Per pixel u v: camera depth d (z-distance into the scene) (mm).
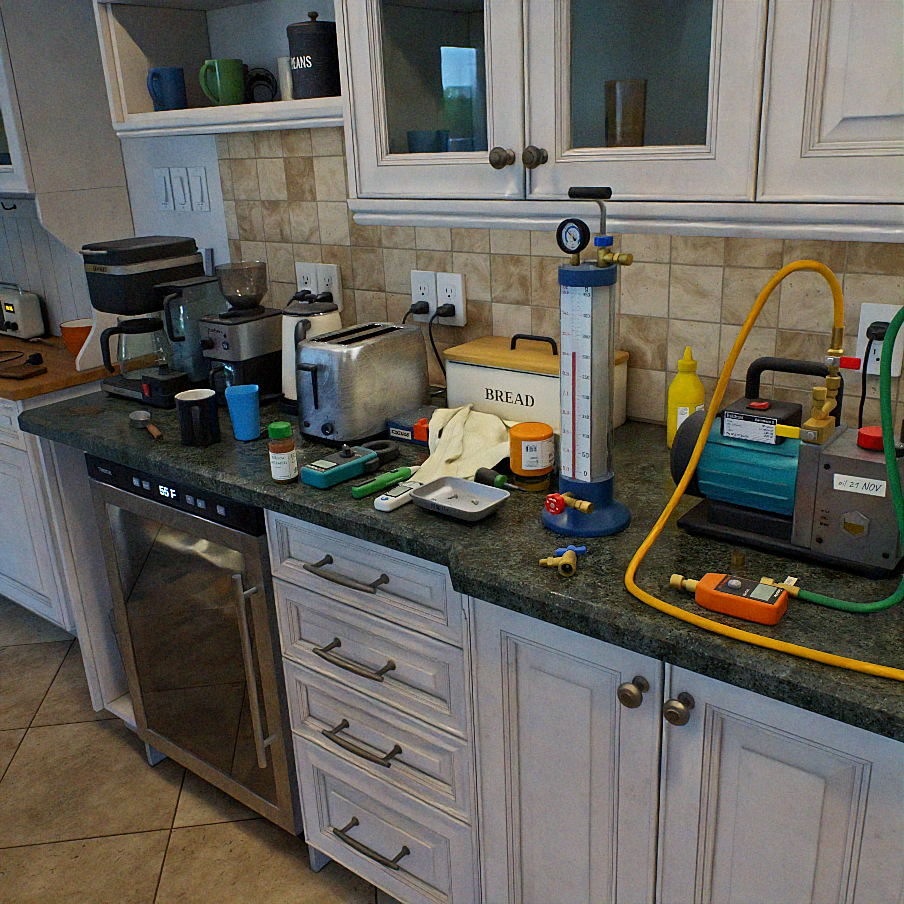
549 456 1458
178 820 2091
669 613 1076
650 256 1680
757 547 1247
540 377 1685
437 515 1402
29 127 2394
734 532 1246
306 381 1721
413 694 1512
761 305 1154
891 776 964
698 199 1244
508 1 1340
